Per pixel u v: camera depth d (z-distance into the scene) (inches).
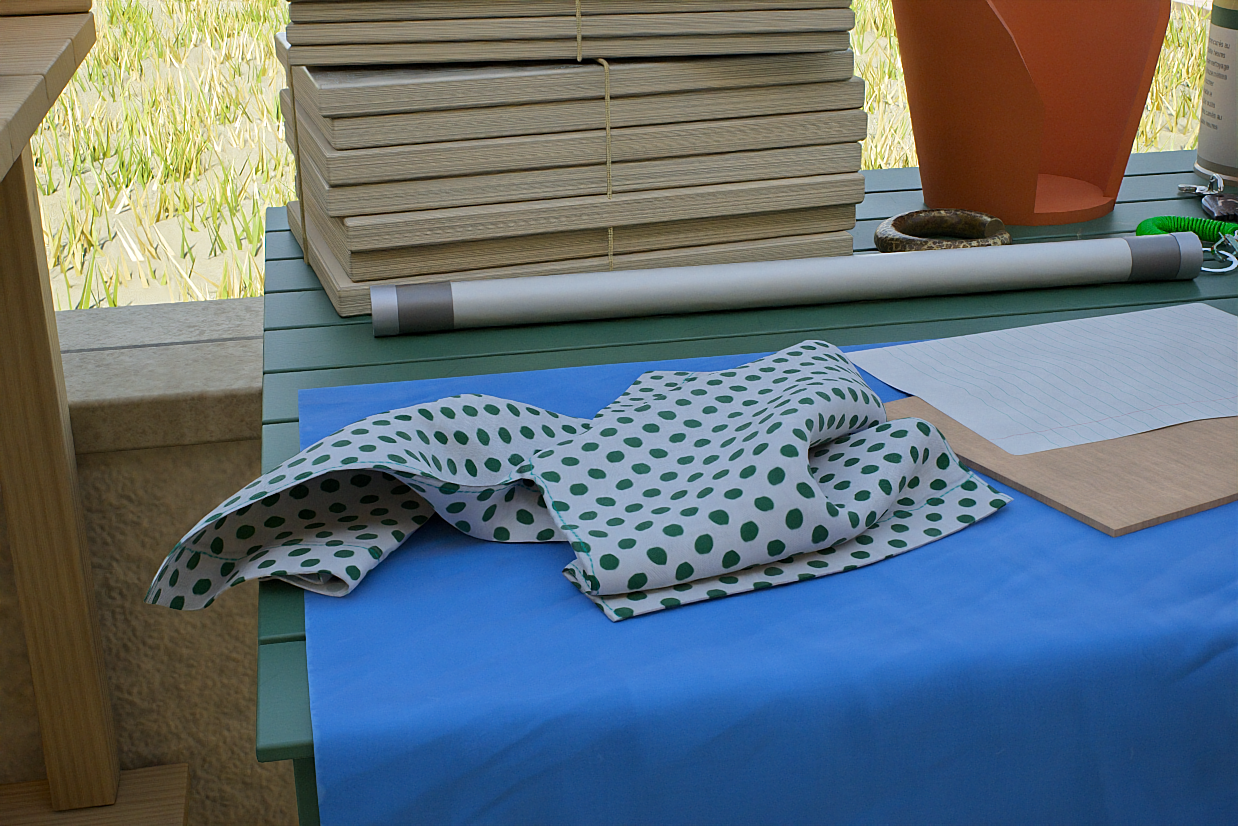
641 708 20.02
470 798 19.76
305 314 34.93
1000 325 33.34
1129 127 40.94
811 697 20.34
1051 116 43.93
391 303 32.96
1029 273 35.00
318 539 23.59
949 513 24.67
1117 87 42.33
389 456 23.20
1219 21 43.39
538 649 21.29
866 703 20.44
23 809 47.54
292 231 40.96
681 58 35.49
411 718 19.69
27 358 42.75
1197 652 21.17
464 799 19.75
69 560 44.81
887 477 24.27
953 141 40.33
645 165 35.69
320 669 20.92
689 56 35.72
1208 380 29.65
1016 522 24.58
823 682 20.42
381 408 29.54
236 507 22.66
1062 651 20.96
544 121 34.89
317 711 19.82
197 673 49.40
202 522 22.67
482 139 34.70
